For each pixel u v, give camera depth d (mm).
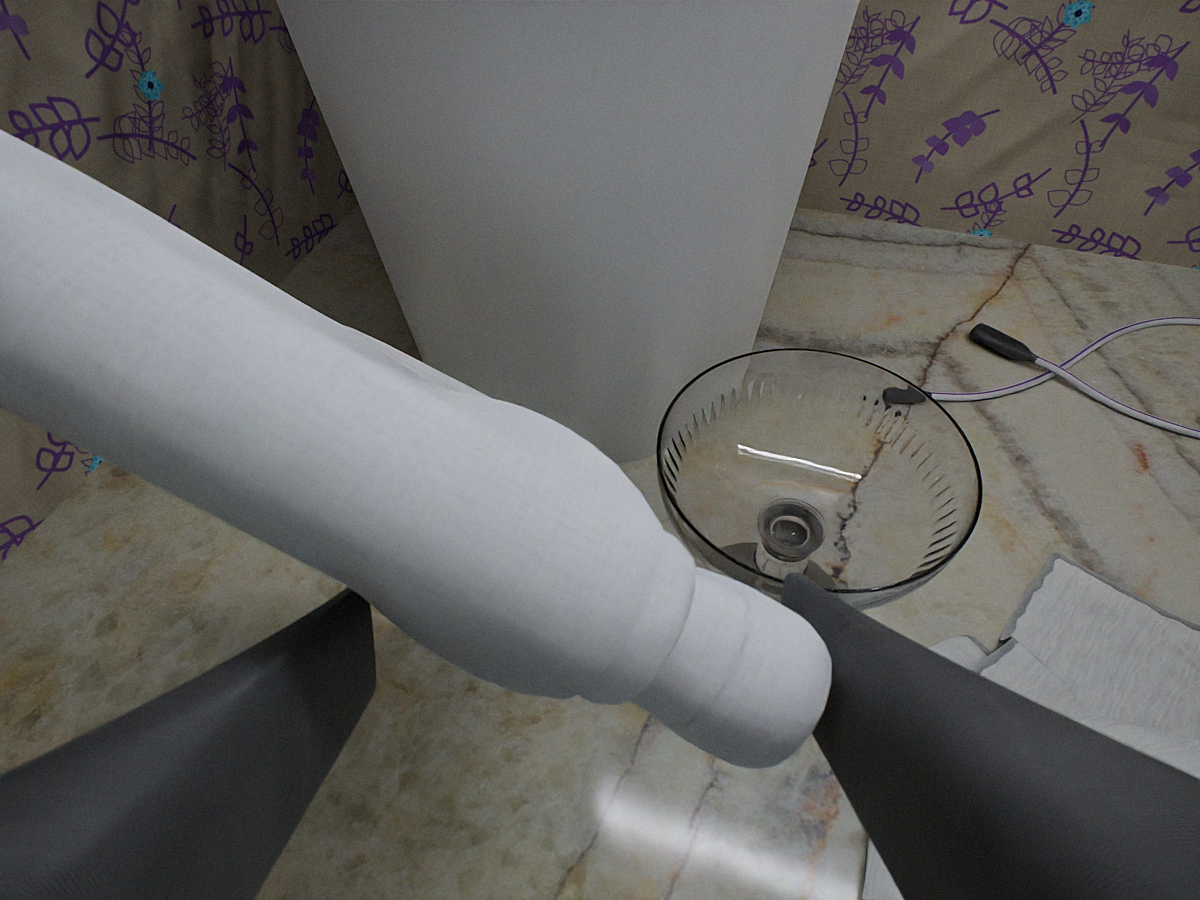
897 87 541
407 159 301
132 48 422
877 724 70
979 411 477
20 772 54
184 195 479
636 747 345
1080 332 524
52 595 405
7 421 404
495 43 248
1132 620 379
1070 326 528
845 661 79
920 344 520
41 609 400
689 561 81
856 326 534
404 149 298
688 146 286
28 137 379
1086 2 470
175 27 444
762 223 350
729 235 338
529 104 264
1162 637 371
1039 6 479
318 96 324
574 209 300
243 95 506
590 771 338
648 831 322
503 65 253
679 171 294
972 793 54
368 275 587
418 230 334
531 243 316
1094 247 580
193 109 470
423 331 413
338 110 310
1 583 411
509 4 237
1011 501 431
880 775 70
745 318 409
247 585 406
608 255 321
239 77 499
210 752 62
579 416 413
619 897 306
